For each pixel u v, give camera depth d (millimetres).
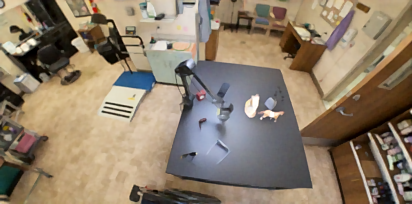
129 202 1416
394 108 952
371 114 1086
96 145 1838
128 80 2595
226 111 999
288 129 1207
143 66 2717
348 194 1290
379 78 754
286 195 1472
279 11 3673
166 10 1727
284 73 2907
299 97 2467
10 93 2165
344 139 1603
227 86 1538
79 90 2553
